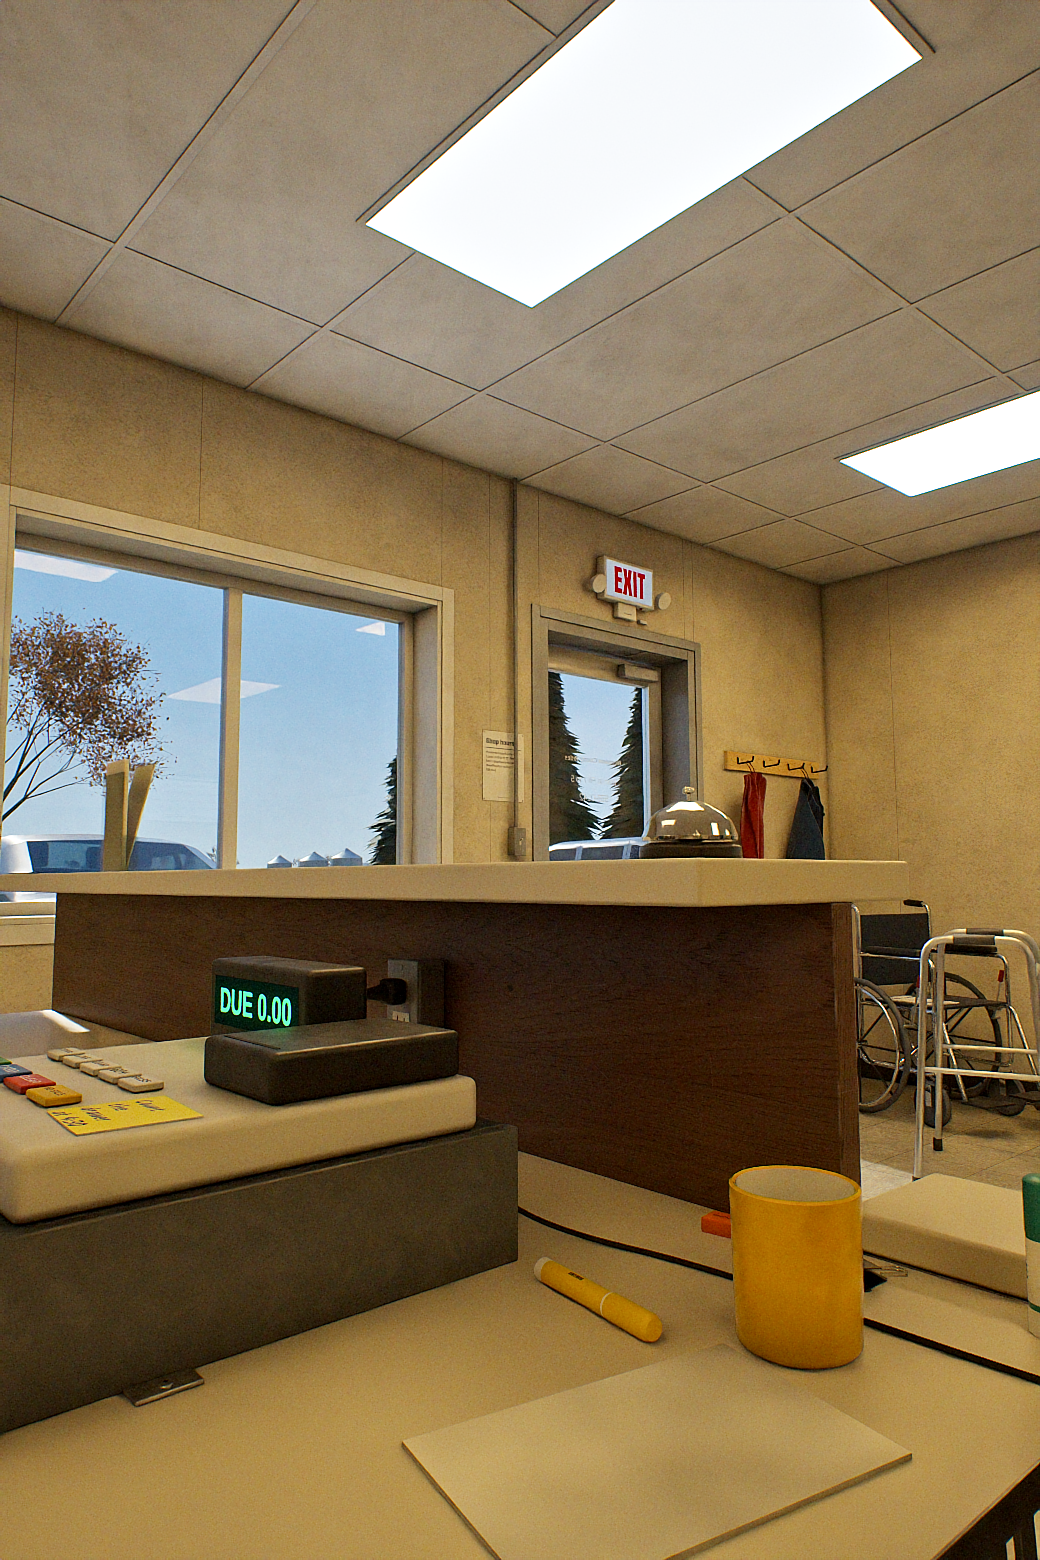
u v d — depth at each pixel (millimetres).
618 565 4502
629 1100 972
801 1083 833
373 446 3728
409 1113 725
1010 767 4854
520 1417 539
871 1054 5301
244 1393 572
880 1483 484
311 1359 612
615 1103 985
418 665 3942
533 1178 981
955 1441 520
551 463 4012
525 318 2974
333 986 850
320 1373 595
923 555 5177
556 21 1945
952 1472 493
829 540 4941
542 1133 1060
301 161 2321
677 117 2177
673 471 4087
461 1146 741
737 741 5074
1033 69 2066
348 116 2185
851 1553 434
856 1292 607
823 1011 821
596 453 3920
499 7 1909
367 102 2146
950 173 2370
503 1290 714
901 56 2018
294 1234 648
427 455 3894
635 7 1902
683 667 4874
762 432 3741
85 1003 2123
